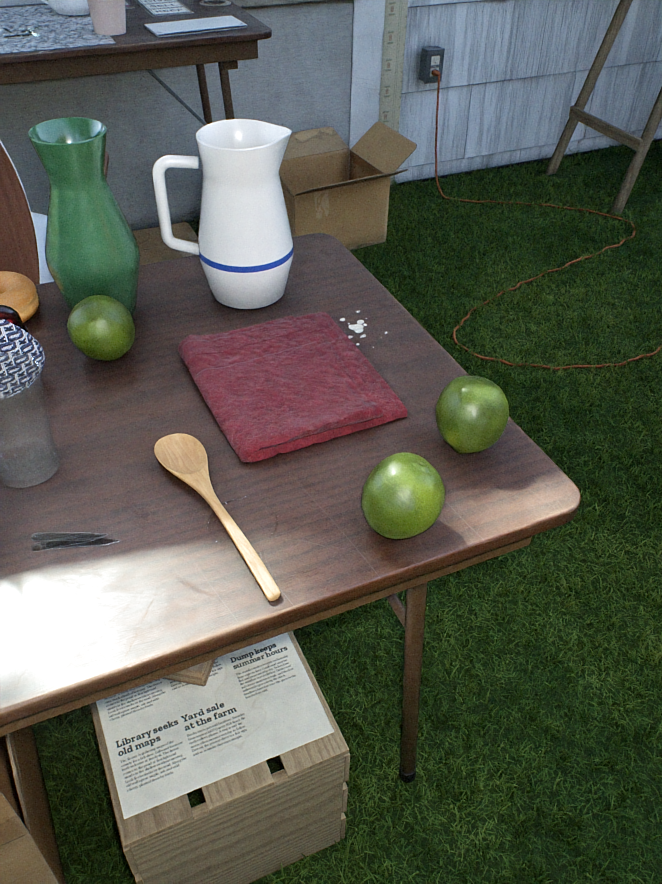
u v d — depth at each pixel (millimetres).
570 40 3011
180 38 1896
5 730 601
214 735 1010
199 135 858
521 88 3058
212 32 1944
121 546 664
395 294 2420
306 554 661
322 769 1003
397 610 1003
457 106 2987
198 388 834
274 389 809
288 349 865
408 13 2684
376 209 2594
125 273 875
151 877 990
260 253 897
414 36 2741
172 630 601
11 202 1269
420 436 781
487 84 2985
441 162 3118
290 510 700
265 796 982
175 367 863
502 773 1257
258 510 699
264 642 1119
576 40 3022
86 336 818
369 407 781
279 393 804
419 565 657
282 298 979
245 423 764
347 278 1020
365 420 780
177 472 714
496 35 2869
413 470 637
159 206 882
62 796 1215
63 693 563
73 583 633
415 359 883
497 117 3091
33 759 1191
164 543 668
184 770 974
